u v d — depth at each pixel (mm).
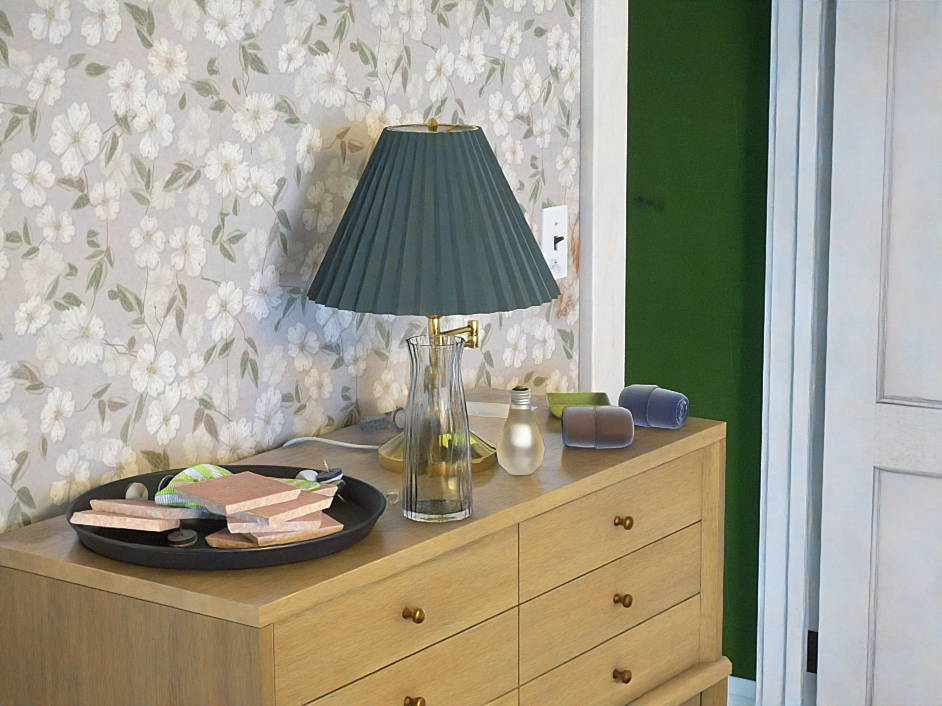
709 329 4419
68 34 2395
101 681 2238
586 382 3372
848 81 3979
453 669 2407
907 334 4021
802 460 4206
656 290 4479
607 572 2669
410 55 2924
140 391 2556
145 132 2514
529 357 3257
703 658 2905
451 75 3008
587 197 3313
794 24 4071
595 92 3275
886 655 4159
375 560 2239
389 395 2971
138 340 2543
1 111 2326
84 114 2429
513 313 3207
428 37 2953
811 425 4193
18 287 2375
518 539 2492
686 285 4434
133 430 2554
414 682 2347
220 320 2661
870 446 4087
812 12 4033
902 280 4007
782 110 4116
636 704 2751
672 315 4466
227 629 2117
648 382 4528
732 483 4449
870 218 4006
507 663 2500
